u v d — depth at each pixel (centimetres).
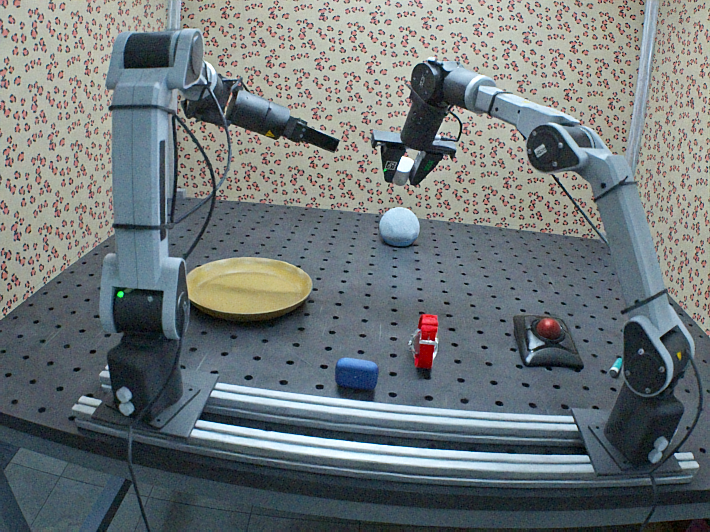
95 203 109.0
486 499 54.2
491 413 63.6
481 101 67.9
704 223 98.0
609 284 114.8
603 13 121.3
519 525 57.4
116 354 53.2
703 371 79.6
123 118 46.9
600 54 126.1
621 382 76.4
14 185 78.0
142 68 49.5
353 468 55.7
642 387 51.0
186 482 58.5
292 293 96.6
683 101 106.8
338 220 141.4
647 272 51.9
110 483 118.4
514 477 55.0
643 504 54.1
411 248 125.8
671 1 108.4
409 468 54.6
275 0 128.2
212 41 133.7
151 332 53.6
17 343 71.7
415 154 142.4
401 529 141.4
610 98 130.6
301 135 76.7
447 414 63.2
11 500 71.8
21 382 63.1
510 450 61.7
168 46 48.7
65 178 95.0
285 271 103.3
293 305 87.5
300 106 139.5
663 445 51.0
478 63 131.0
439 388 73.3
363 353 81.5
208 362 74.5
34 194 84.7
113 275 52.7
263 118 78.0
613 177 53.0
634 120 130.3
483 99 67.5
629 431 53.9
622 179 53.3
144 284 52.8
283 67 135.6
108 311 52.4
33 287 87.5
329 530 139.3
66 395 62.5
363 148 142.9
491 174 142.7
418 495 54.5
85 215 105.2
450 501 54.8
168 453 56.0
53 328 77.5
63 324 79.1
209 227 128.6
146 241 51.2
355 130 141.1
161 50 48.6
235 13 130.2
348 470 55.4
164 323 52.9
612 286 113.8
